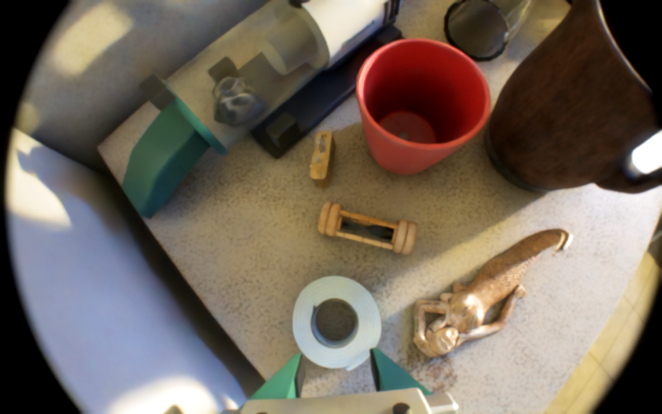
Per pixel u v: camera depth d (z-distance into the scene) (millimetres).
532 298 268
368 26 289
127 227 330
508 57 344
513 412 240
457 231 289
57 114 282
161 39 321
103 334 180
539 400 241
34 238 180
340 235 274
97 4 237
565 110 189
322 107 321
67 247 211
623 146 180
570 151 206
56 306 159
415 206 298
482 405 244
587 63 159
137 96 350
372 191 305
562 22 185
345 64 336
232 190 312
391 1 285
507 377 250
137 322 222
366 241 271
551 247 280
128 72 318
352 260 286
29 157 236
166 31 318
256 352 267
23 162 221
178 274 355
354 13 268
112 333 189
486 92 223
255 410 96
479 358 256
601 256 274
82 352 152
